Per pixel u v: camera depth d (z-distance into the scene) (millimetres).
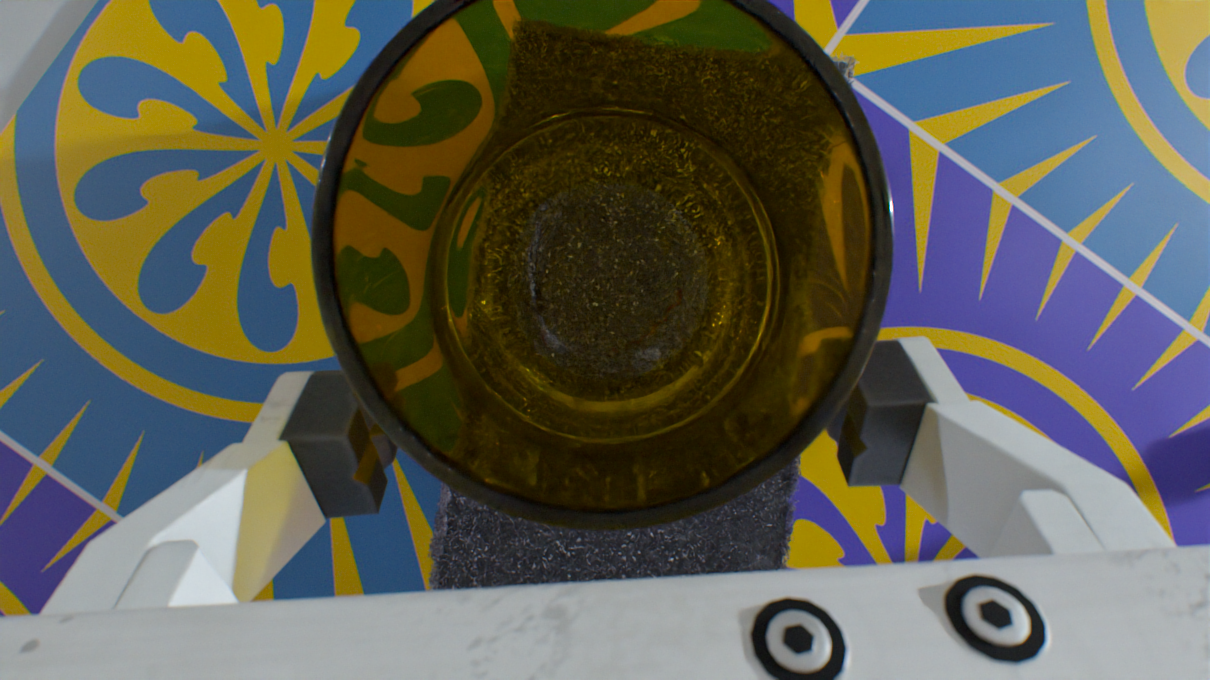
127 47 207
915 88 211
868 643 59
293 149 208
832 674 57
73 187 207
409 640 61
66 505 206
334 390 103
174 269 207
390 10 208
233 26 208
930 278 211
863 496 210
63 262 206
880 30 211
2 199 206
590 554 174
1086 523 77
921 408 96
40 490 206
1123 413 212
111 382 207
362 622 63
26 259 206
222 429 207
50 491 206
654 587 65
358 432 100
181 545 80
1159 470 212
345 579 207
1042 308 211
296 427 97
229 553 91
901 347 106
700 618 62
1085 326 212
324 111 208
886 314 210
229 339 207
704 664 58
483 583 173
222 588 84
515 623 62
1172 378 212
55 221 206
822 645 59
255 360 207
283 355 207
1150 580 63
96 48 207
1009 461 87
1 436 206
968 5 211
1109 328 212
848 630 60
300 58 208
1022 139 211
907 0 211
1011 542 82
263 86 208
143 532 81
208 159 207
